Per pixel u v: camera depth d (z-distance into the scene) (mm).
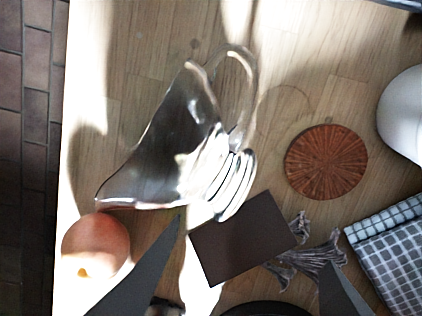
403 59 296
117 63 313
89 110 332
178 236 381
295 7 286
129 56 310
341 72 304
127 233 351
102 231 321
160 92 320
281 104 318
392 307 317
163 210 370
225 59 305
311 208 357
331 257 322
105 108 330
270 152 336
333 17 287
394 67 299
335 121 321
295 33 294
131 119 332
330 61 301
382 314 406
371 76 303
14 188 1419
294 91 312
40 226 1484
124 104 327
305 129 323
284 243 329
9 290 1640
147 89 320
